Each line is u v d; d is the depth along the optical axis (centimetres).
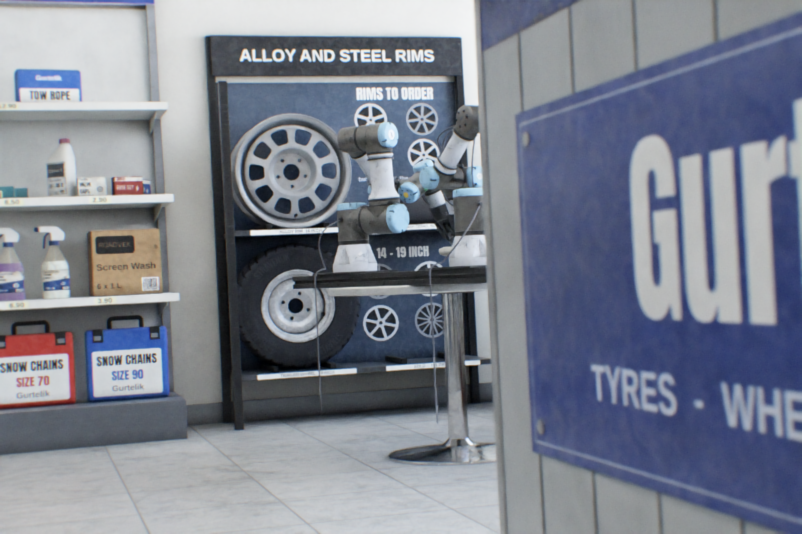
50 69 458.4
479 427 441.9
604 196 114.6
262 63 498.7
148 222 487.5
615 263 113.1
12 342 448.8
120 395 458.5
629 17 109.1
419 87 520.5
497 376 143.0
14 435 434.8
